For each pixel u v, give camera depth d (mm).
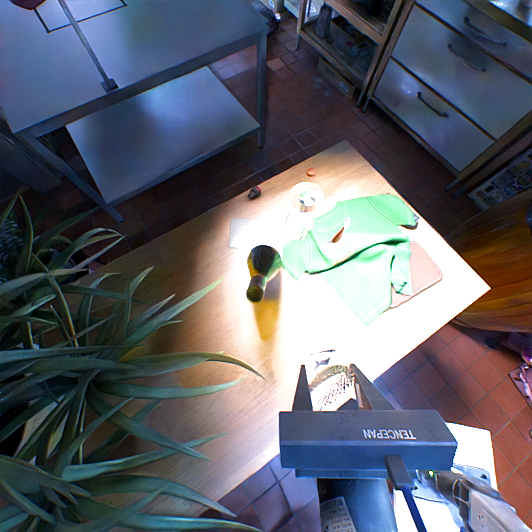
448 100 1551
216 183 1894
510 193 1537
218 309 667
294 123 2110
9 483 324
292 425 185
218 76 2317
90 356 386
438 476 541
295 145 2025
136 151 1706
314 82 2290
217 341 638
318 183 812
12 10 1299
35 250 415
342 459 177
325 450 174
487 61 1308
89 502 343
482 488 445
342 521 191
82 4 1319
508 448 1301
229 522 363
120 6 1312
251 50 2452
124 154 1697
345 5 1827
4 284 340
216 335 643
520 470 1269
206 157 1735
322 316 661
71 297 678
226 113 1834
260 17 1285
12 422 373
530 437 1316
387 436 172
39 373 350
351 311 666
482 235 1079
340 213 769
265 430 570
